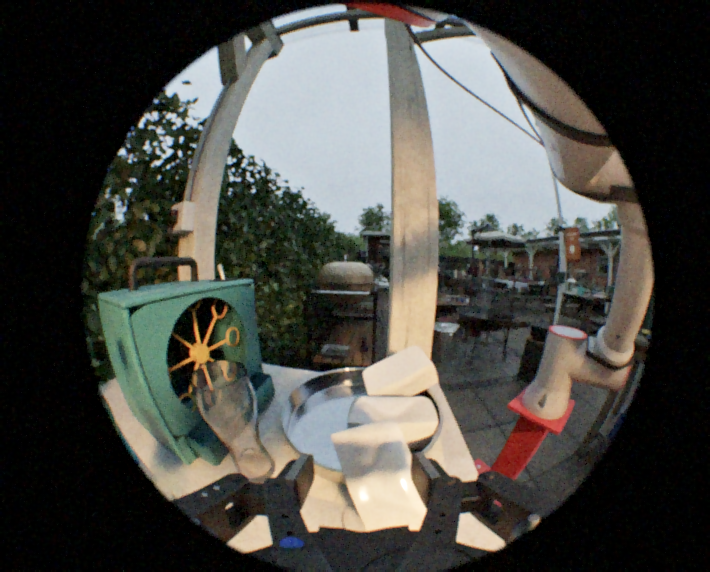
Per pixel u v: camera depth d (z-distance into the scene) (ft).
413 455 0.301
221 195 2.152
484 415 3.457
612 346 0.533
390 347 1.361
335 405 0.999
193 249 1.366
